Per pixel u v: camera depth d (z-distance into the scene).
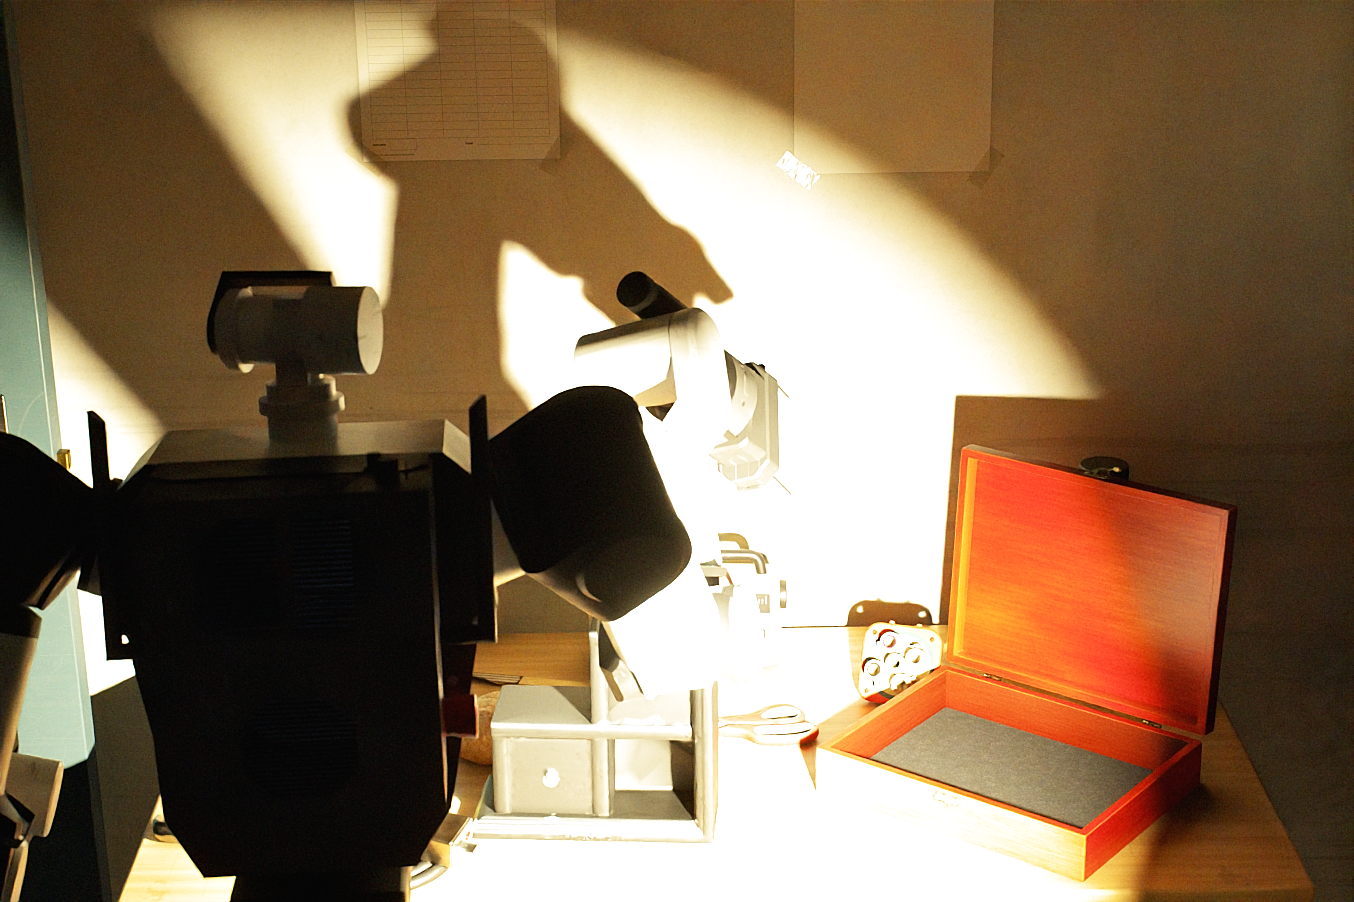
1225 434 2.714
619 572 1.759
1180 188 2.614
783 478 2.720
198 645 1.624
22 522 1.695
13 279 2.416
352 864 1.715
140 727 2.808
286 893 1.762
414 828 1.706
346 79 2.551
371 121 2.566
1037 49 2.558
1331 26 2.557
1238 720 2.839
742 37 2.546
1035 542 2.478
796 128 2.579
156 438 2.685
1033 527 2.476
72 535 1.716
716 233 2.619
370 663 1.643
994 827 2.267
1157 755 2.407
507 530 1.774
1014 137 2.590
